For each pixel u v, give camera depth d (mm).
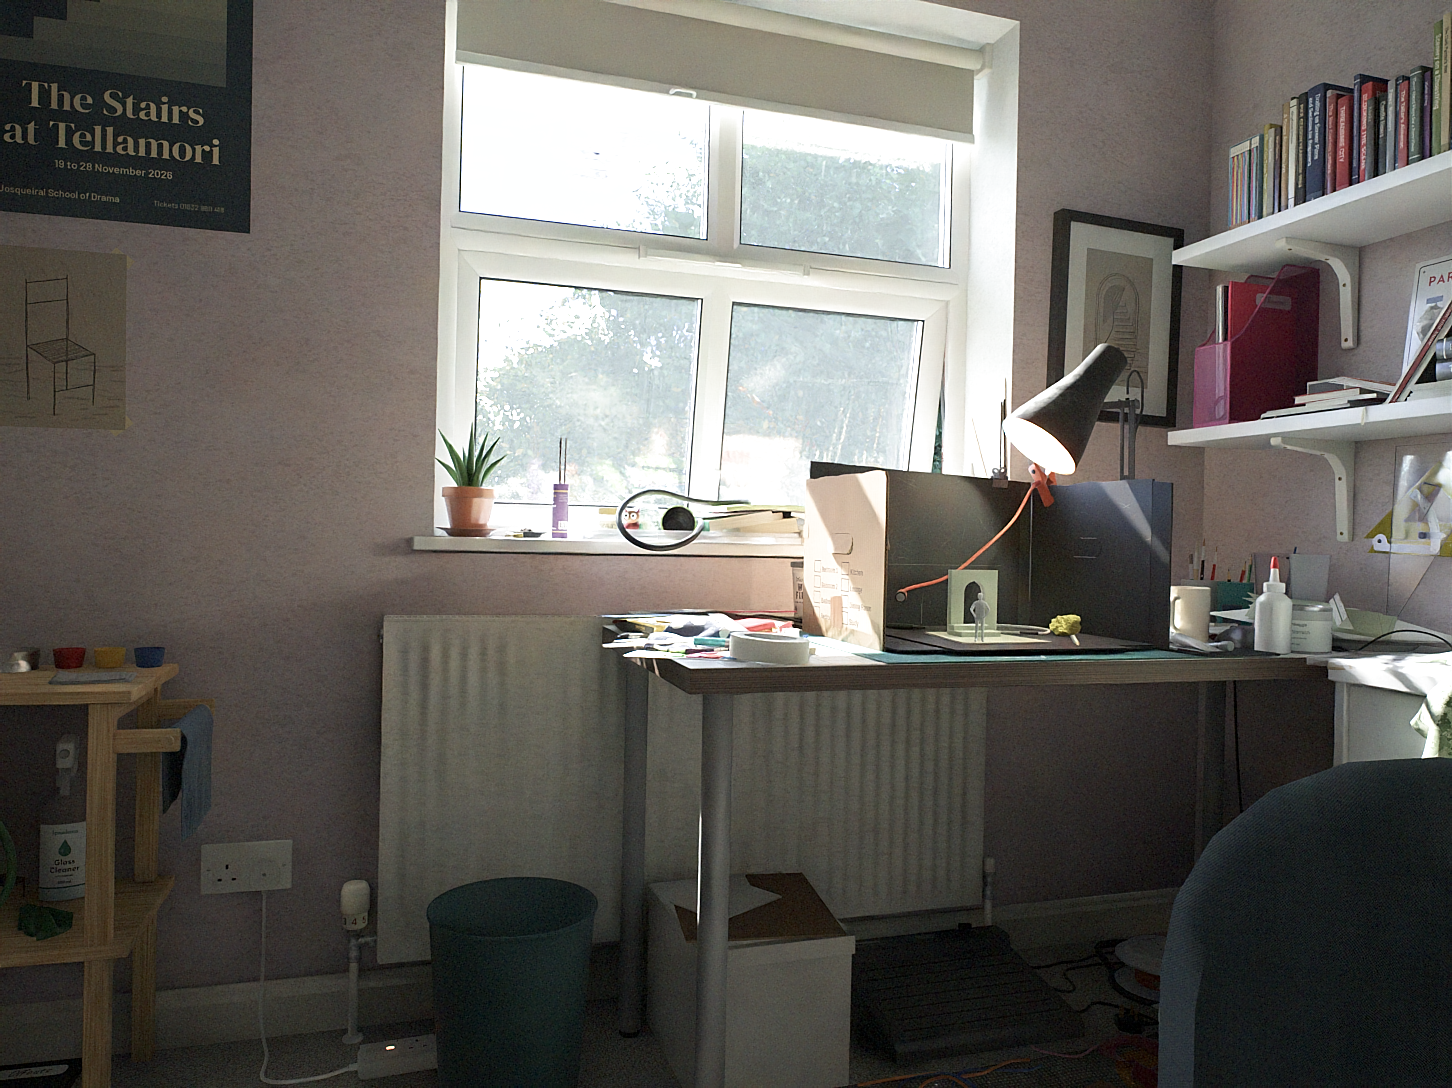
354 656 1820
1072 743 2287
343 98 1805
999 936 2045
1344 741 1474
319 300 1796
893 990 1863
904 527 1837
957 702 2101
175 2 1717
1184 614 1757
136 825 1668
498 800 1817
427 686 1774
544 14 2055
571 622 1850
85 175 1679
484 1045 1498
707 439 2315
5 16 1642
